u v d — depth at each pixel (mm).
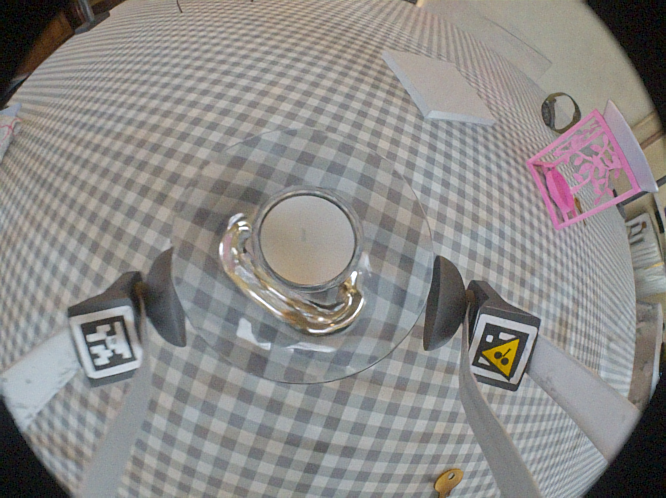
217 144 130
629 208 447
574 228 186
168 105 133
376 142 151
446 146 166
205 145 128
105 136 117
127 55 146
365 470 91
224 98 142
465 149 170
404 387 109
